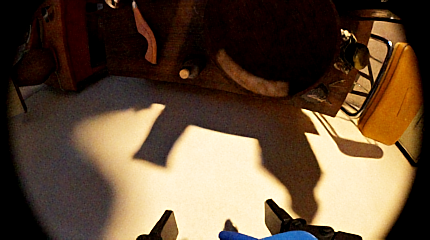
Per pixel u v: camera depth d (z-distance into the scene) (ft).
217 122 1.182
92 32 1.887
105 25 0.808
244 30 0.736
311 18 0.554
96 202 0.446
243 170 0.807
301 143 1.081
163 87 1.613
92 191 0.483
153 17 0.779
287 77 0.793
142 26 0.729
